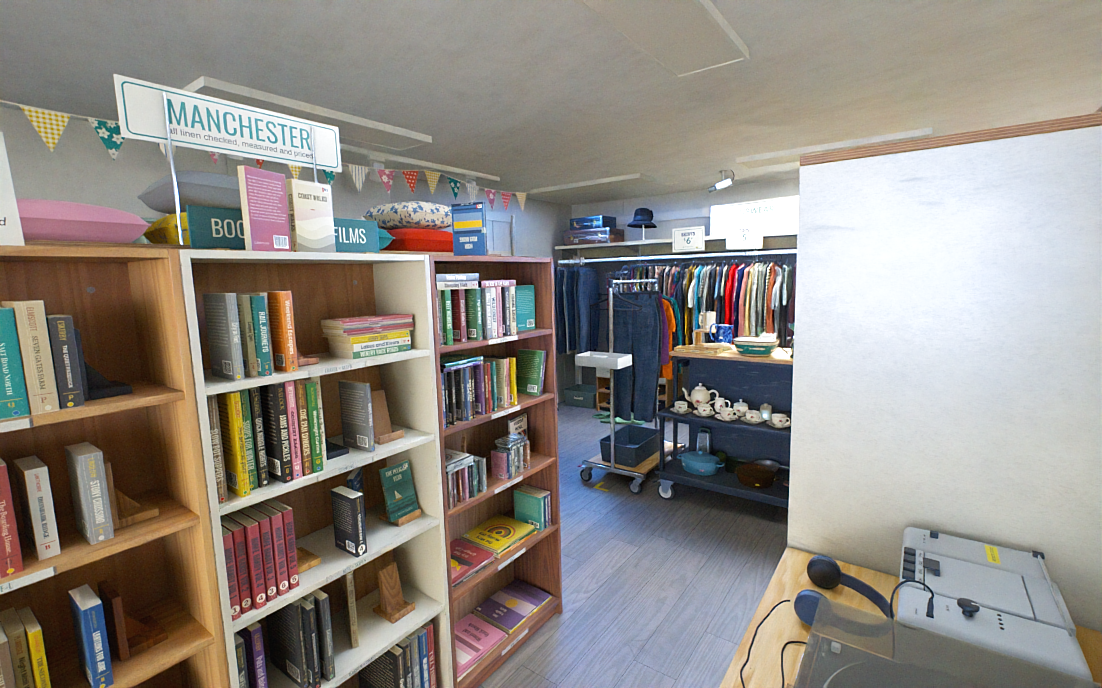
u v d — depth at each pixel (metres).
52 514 0.952
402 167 3.851
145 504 1.131
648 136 3.163
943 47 1.987
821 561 1.077
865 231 1.093
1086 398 0.923
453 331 1.795
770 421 3.042
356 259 1.385
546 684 1.916
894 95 2.527
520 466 2.060
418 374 1.657
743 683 0.836
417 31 1.748
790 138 3.301
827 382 1.171
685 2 1.540
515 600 2.256
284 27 1.697
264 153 1.544
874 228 1.083
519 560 2.422
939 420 1.055
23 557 0.954
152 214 2.839
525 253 5.522
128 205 2.751
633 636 2.158
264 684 1.280
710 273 4.639
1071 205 0.906
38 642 0.926
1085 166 0.890
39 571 0.907
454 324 1.788
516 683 1.925
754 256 4.925
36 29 1.667
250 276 1.419
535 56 1.971
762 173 4.464
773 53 2.001
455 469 1.758
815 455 1.204
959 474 1.046
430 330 1.605
